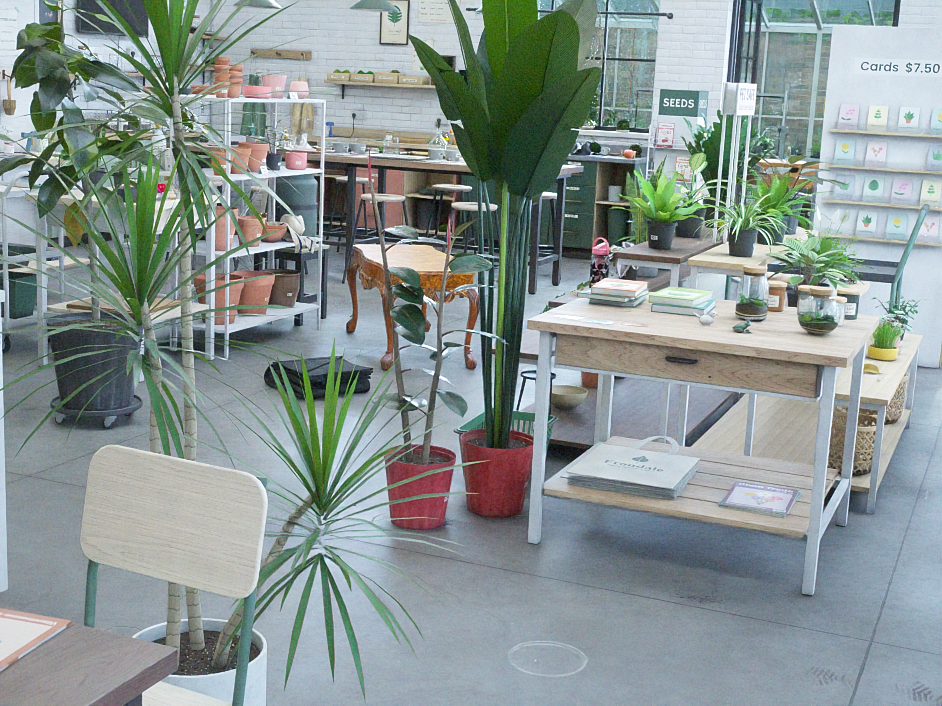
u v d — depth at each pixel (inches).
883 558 174.83
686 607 155.17
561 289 390.16
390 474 176.80
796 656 143.07
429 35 488.64
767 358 158.34
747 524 162.07
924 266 298.22
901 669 141.05
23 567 157.84
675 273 198.88
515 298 184.18
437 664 137.00
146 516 89.96
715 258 198.92
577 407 233.81
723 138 215.33
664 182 210.01
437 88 172.85
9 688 64.78
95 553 91.79
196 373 261.68
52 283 358.87
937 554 177.35
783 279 414.32
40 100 194.16
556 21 159.01
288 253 313.38
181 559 88.56
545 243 461.69
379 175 413.30
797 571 168.58
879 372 207.57
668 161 267.00
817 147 573.55
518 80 165.68
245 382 256.10
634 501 168.15
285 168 302.24
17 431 215.16
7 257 265.34
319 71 508.75
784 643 146.31
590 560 169.02
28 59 202.80
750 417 198.02
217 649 111.36
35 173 213.88
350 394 102.52
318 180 505.68
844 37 296.86
